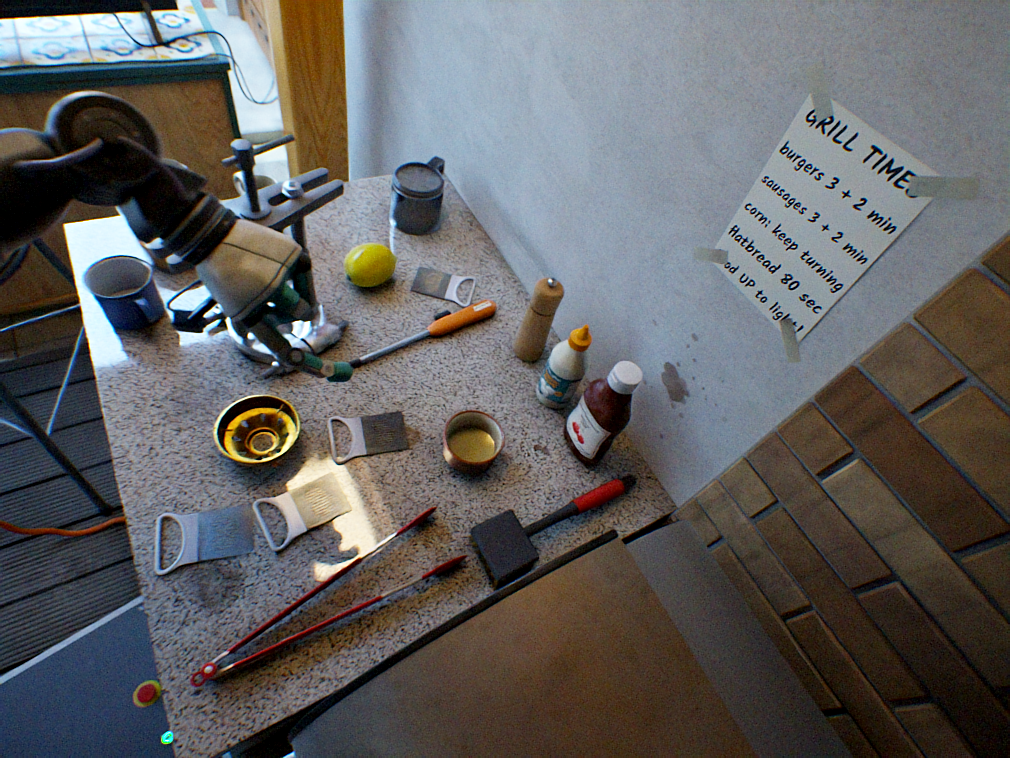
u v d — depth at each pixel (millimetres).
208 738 607
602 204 823
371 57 1420
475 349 980
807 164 543
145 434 781
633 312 835
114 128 397
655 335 808
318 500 776
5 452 1588
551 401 921
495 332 1011
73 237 948
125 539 1520
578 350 830
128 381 821
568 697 409
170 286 930
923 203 469
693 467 823
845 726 680
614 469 897
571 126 830
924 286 488
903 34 447
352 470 811
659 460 888
